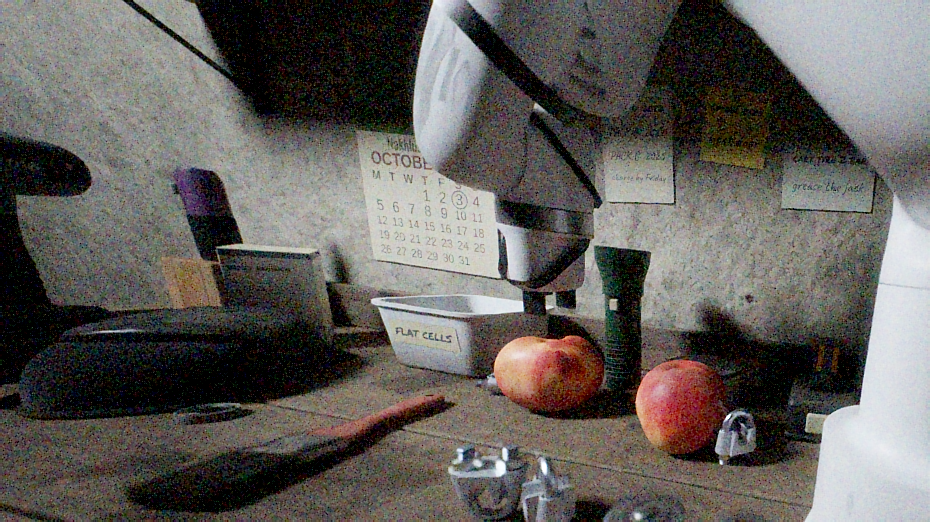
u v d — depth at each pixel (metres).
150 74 0.610
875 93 0.103
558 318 0.567
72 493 0.220
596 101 0.290
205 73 0.594
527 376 0.354
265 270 0.457
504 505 0.234
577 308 0.583
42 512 0.206
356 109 0.563
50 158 0.363
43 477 0.230
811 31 0.105
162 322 0.332
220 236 0.523
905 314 0.197
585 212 0.344
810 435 0.381
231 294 0.444
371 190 0.590
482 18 0.222
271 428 0.308
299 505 0.229
